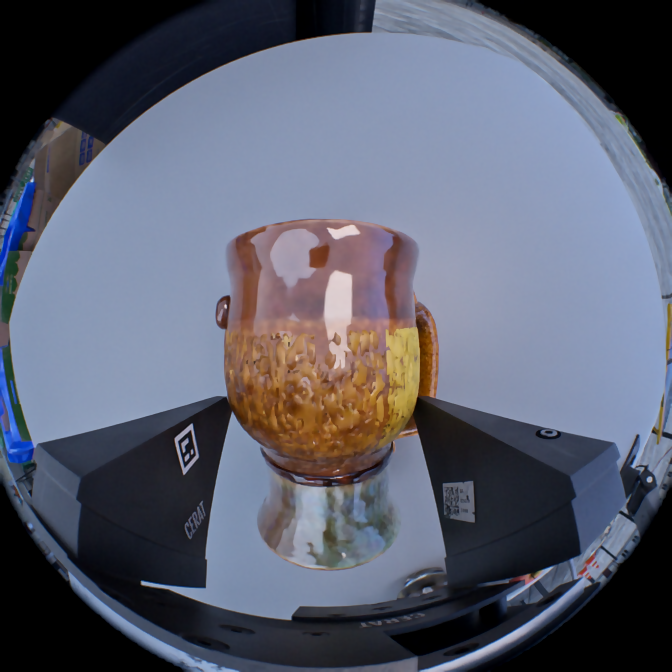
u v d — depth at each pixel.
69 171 0.444
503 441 0.051
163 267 0.176
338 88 0.174
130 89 0.150
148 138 0.172
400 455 0.180
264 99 0.173
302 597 0.183
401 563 0.182
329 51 0.171
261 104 0.173
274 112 0.174
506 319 0.179
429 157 0.176
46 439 0.177
